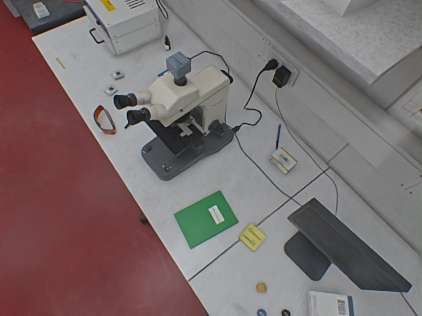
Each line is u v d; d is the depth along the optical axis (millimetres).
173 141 934
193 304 1541
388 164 783
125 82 1305
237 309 888
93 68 1339
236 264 950
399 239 1003
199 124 1008
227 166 1118
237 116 1232
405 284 628
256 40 966
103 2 1289
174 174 1051
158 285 1580
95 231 1708
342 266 795
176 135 945
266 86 1194
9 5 2334
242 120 1223
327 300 845
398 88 712
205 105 907
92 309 1517
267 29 916
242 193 1068
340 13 483
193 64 1368
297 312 888
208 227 993
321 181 1099
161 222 1009
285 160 1098
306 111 1065
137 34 1337
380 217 1047
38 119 2071
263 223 1017
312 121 1068
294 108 1117
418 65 642
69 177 1866
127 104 719
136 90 1284
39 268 1604
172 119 822
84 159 1930
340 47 451
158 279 1594
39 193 1809
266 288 918
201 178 1092
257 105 1263
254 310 888
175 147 924
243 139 1178
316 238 811
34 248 1654
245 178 1096
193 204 1030
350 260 732
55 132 2023
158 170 1036
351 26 474
